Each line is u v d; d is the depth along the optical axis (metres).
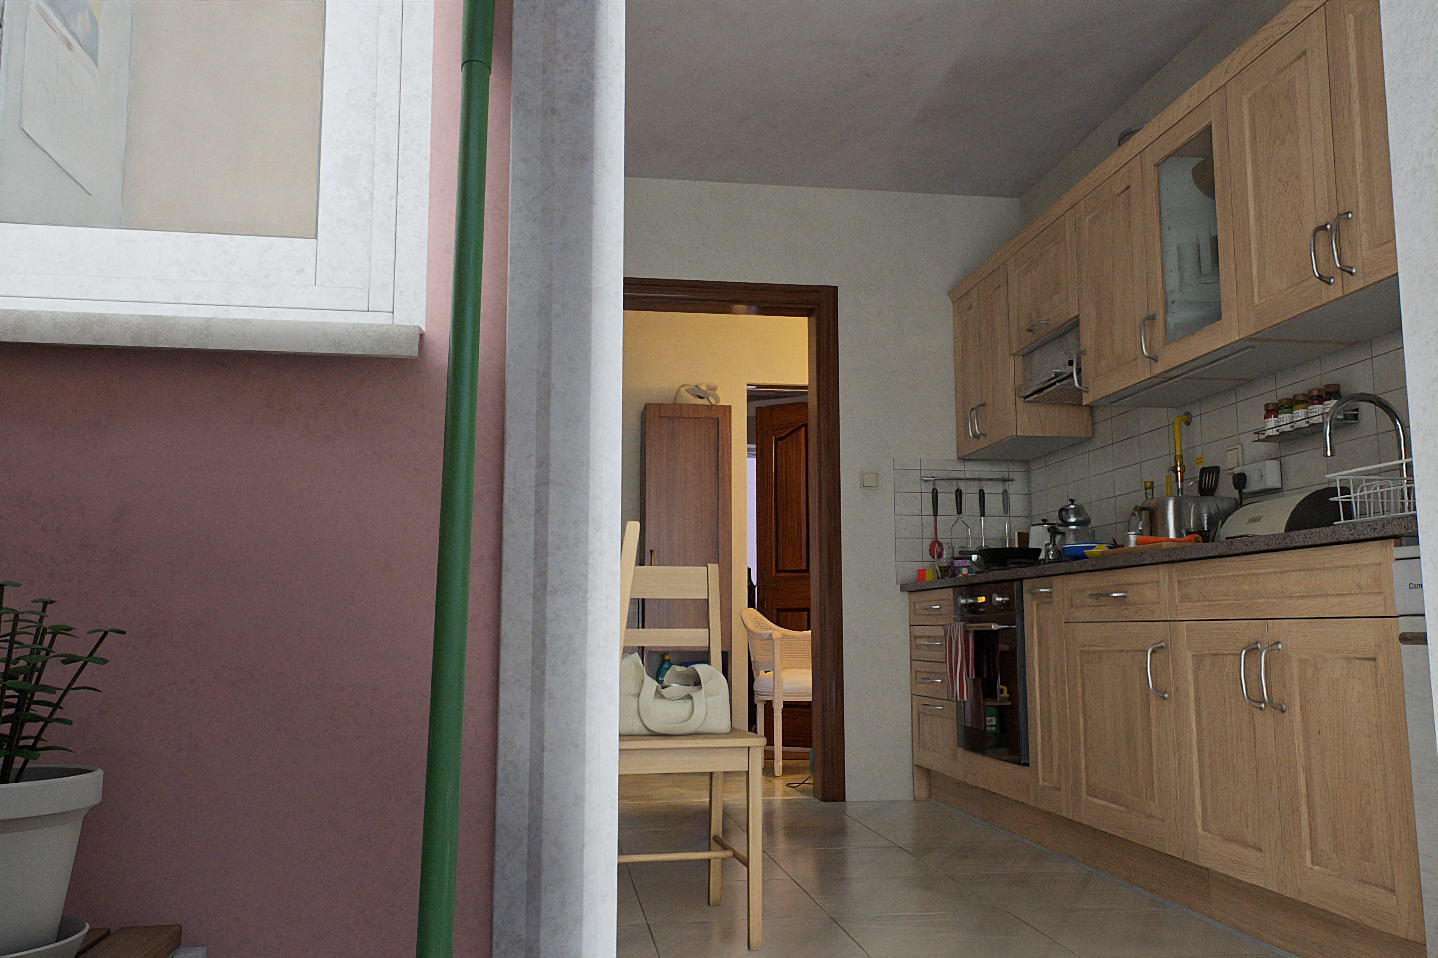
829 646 4.964
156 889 0.927
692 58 4.066
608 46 1.071
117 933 0.875
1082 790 3.397
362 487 0.989
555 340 1.015
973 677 4.134
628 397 6.524
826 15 3.788
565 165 1.037
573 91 1.046
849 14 3.782
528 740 0.973
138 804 0.932
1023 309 4.461
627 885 3.278
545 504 0.997
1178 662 2.896
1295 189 2.858
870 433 5.127
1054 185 5.012
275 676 0.959
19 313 0.929
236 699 0.953
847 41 3.953
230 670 0.955
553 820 0.964
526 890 0.958
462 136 0.983
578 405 1.011
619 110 1.065
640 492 6.434
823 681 4.955
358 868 0.950
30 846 0.754
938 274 5.270
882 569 5.056
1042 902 3.076
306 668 0.964
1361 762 2.256
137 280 1.052
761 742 2.654
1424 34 1.472
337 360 0.999
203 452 0.974
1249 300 3.030
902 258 5.255
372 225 1.089
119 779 0.933
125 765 0.935
